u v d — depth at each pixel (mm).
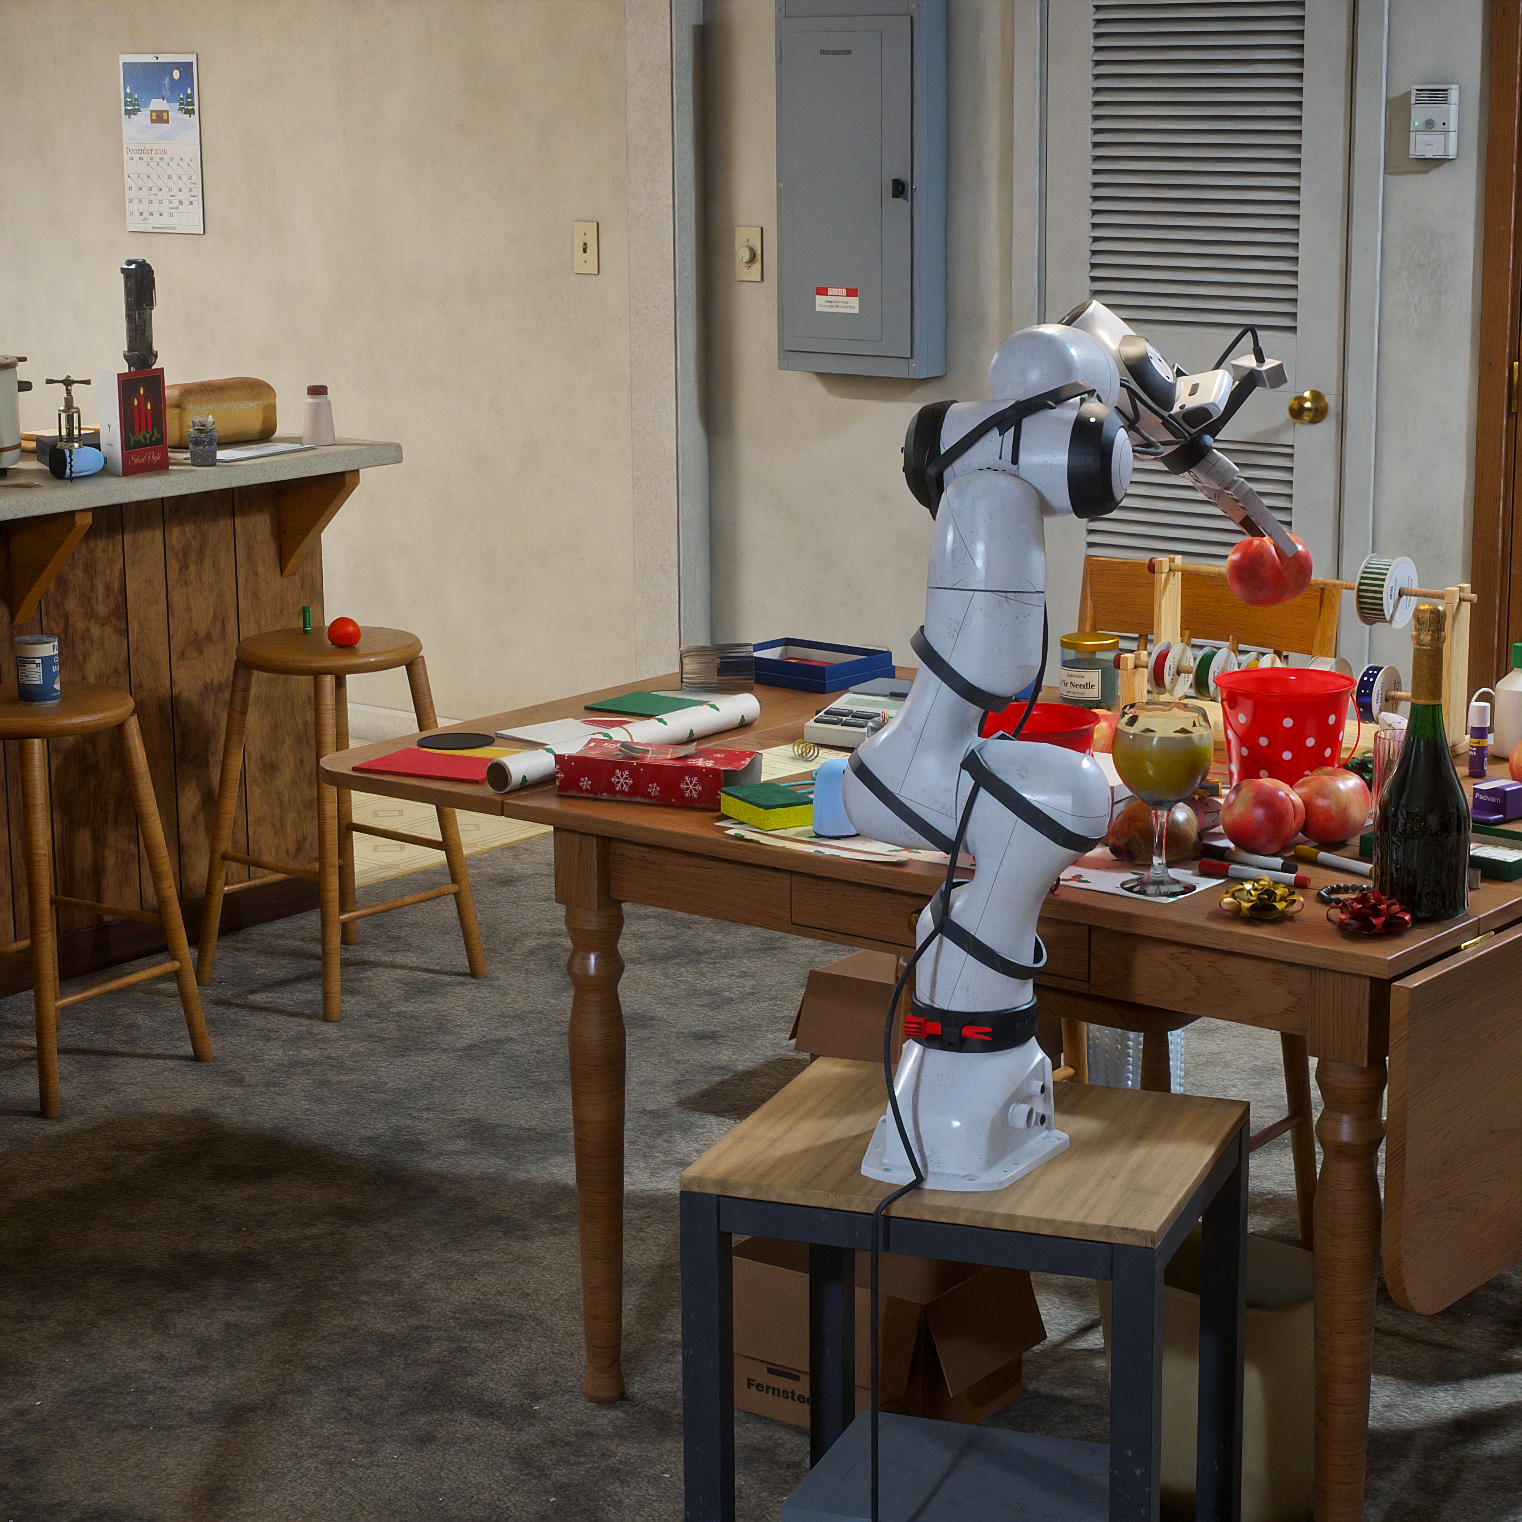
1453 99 5864
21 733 5072
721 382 7057
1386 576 4017
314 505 6093
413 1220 4644
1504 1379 4054
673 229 6928
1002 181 6519
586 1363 4130
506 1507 3725
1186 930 3290
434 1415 3977
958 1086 3016
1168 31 6261
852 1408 3441
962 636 2995
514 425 7457
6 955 5136
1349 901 3284
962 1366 3829
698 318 7031
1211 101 6227
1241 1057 5355
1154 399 3416
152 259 8123
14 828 5756
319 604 6270
